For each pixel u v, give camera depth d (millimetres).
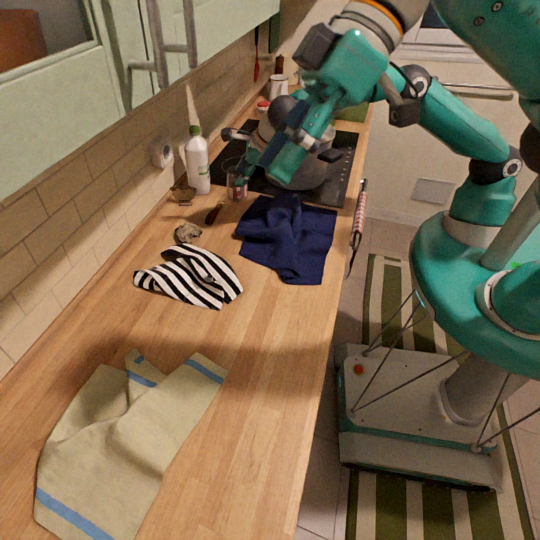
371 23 302
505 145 812
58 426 627
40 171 285
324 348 751
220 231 1051
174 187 1121
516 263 848
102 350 763
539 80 336
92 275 896
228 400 674
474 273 828
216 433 630
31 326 737
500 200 845
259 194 1189
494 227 864
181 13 430
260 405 665
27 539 527
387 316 1888
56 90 282
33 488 575
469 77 1791
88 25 305
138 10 352
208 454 605
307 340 767
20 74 253
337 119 1629
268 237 969
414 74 724
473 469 1216
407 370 1424
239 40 1467
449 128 783
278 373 712
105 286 901
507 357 703
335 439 1447
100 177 838
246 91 1704
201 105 1268
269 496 557
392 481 1328
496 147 804
